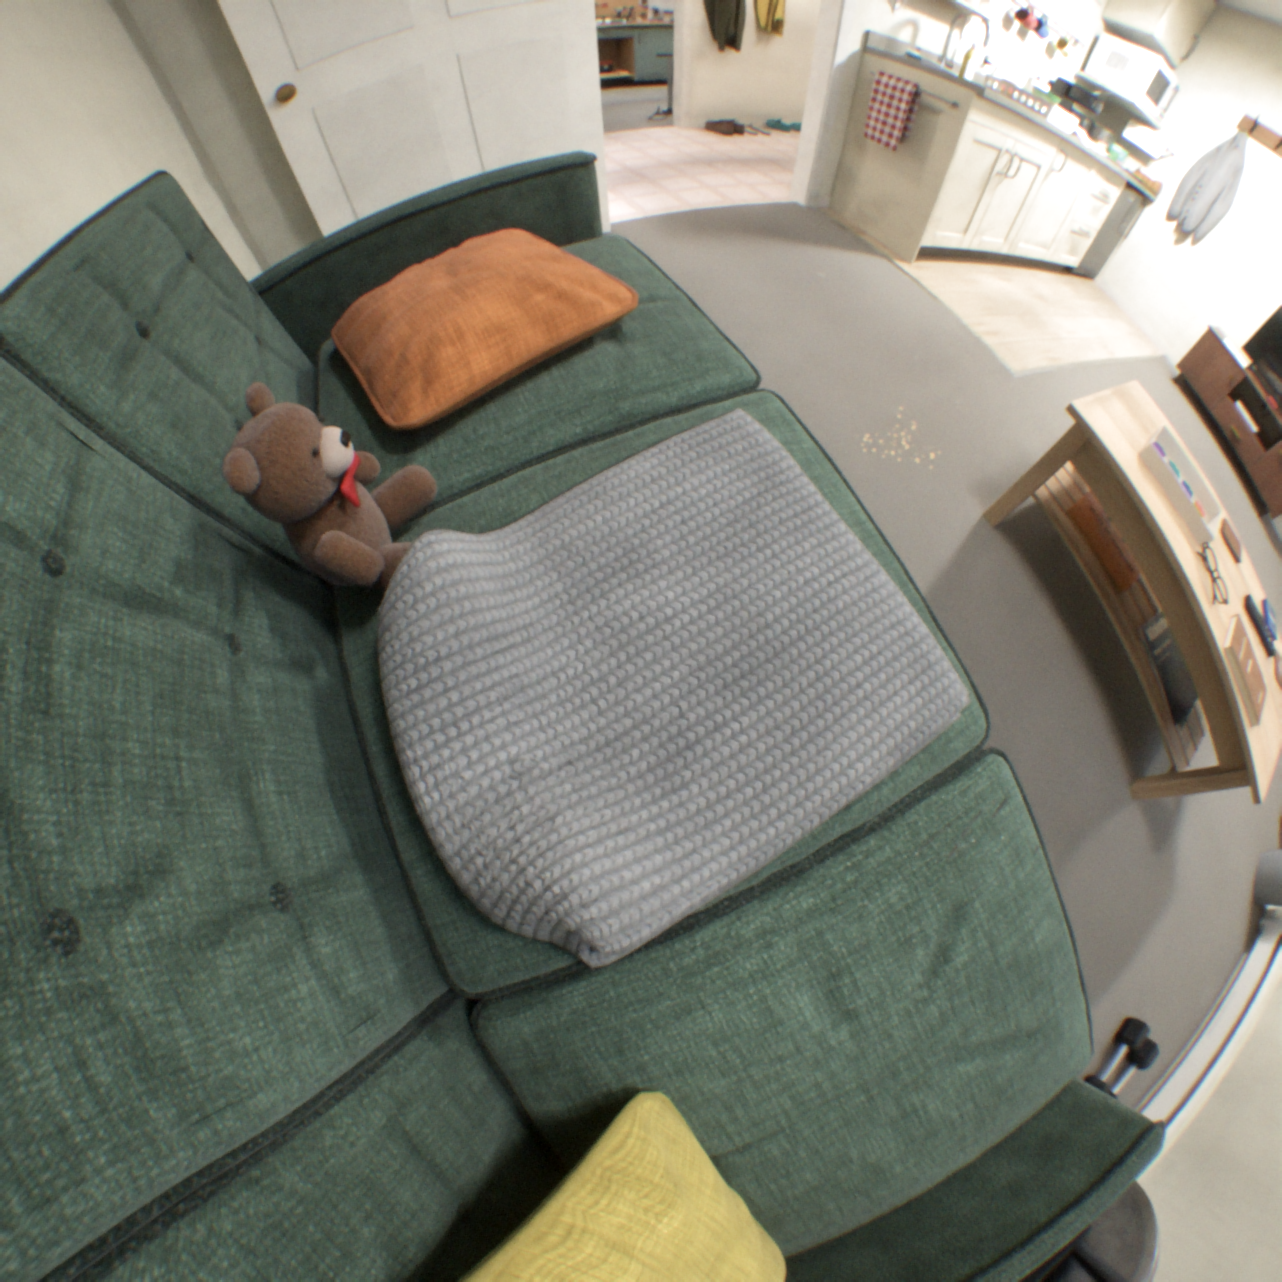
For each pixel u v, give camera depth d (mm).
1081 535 835
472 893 321
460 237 650
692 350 605
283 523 366
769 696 427
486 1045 367
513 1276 103
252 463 274
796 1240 244
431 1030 355
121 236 156
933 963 368
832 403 1110
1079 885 726
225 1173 75
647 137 1931
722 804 394
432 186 924
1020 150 774
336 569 378
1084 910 705
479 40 511
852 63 786
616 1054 347
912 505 1012
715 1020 357
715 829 384
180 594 282
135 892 150
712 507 486
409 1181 177
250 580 391
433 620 364
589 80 781
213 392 378
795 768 405
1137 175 702
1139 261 1213
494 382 537
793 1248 241
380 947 347
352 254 573
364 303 538
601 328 571
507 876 316
